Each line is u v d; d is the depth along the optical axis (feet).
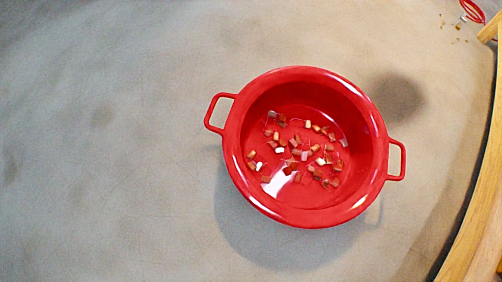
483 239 0.801
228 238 1.512
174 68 2.019
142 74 1.989
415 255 1.475
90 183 1.591
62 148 1.684
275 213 1.202
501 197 0.857
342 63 2.118
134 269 1.382
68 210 1.491
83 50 2.122
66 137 1.725
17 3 2.797
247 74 2.013
